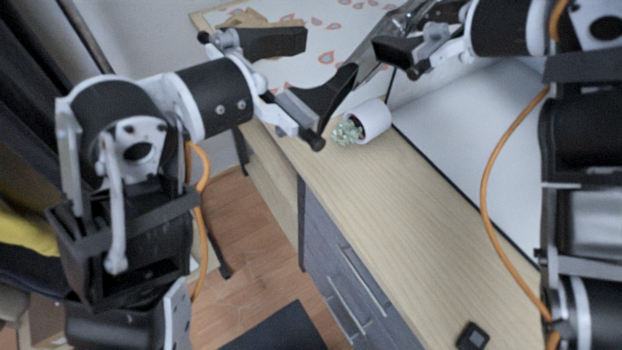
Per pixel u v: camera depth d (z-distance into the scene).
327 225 0.745
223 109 0.236
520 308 0.489
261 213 1.513
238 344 1.200
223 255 1.396
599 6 0.207
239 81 0.241
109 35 0.890
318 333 1.225
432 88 0.740
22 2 0.743
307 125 0.239
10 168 0.594
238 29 0.306
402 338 0.635
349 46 0.856
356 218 0.571
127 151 0.211
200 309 1.270
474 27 0.274
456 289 0.504
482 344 0.452
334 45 0.858
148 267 0.259
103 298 0.220
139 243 0.226
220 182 1.608
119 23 0.882
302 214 0.910
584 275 0.219
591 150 0.217
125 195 0.262
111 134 0.196
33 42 0.698
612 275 0.212
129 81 0.228
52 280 0.757
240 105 0.243
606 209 0.201
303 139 0.246
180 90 0.220
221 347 1.194
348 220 0.569
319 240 0.870
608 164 0.218
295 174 1.103
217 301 1.288
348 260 0.614
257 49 0.311
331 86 0.266
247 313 1.264
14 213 0.540
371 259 0.529
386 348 0.760
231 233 1.454
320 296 1.304
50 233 0.629
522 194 0.599
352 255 0.682
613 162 0.214
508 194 0.598
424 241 0.548
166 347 0.257
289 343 1.202
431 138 0.674
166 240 0.242
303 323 1.243
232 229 1.465
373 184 0.613
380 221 0.569
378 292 0.640
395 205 0.587
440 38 0.285
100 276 0.214
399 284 0.507
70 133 0.190
